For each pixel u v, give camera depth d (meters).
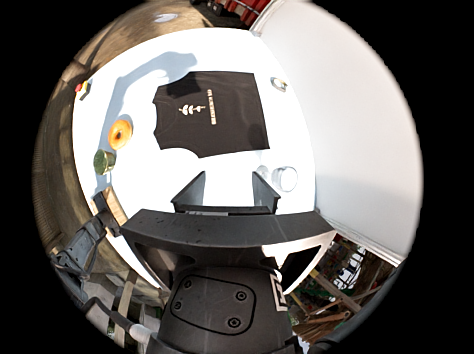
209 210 0.059
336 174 0.377
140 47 0.151
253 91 0.342
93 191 0.236
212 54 0.269
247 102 0.345
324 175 0.453
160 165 0.314
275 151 0.414
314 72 0.229
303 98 0.371
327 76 0.191
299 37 0.133
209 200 0.376
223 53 0.277
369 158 0.184
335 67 0.130
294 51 0.220
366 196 0.225
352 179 0.292
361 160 0.225
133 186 0.296
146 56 0.189
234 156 0.373
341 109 0.227
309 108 0.374
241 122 0.350
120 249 0.300
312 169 0.501
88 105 0.146
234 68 0.307
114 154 0.254
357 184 0.269
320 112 0.331
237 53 0.290
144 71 0.215
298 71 0.292
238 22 0.631
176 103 0.285
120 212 0.276
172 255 0.054
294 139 0.433
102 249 0.775
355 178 0.275
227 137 0.351
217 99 0.317
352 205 0.308
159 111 0.277
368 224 0.207
